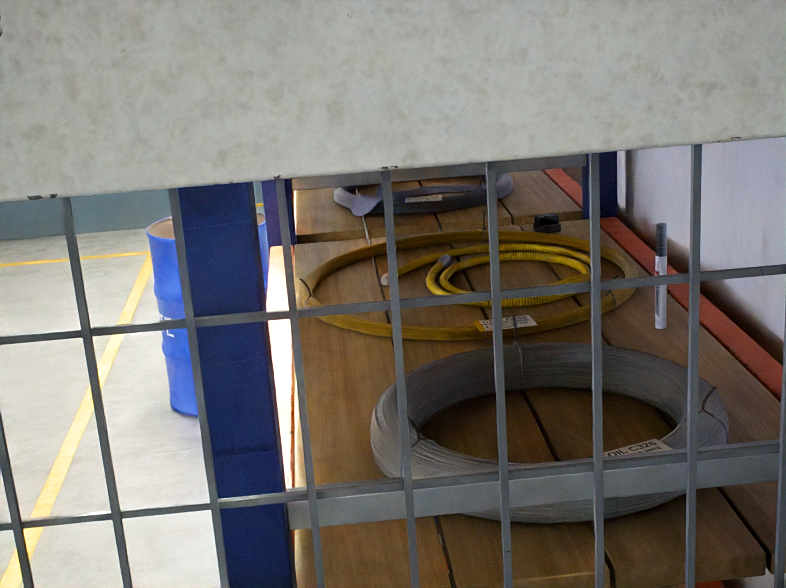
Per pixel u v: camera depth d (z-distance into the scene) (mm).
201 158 478
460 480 604
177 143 475
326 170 484
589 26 474
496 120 483
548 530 1024
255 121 475
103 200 6208
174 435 3630
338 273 1827
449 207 2158
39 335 560
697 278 575
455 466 1049
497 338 576
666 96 486
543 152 489
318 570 609
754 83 488
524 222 2105
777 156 1396
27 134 469
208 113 472
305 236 2079
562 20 473
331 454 1201
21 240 6202
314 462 1185
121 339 4543
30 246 6063
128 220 6253
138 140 474
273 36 465
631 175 2050
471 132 484
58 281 5392
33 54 460
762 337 1498
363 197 2198
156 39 462
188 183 481
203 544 2967
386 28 468
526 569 966
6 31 456
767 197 1439
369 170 486
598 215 561
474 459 1060
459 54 474
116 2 456
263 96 472
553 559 978
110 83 465
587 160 2029
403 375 578
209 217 772
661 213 1891
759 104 491
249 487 837
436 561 986
